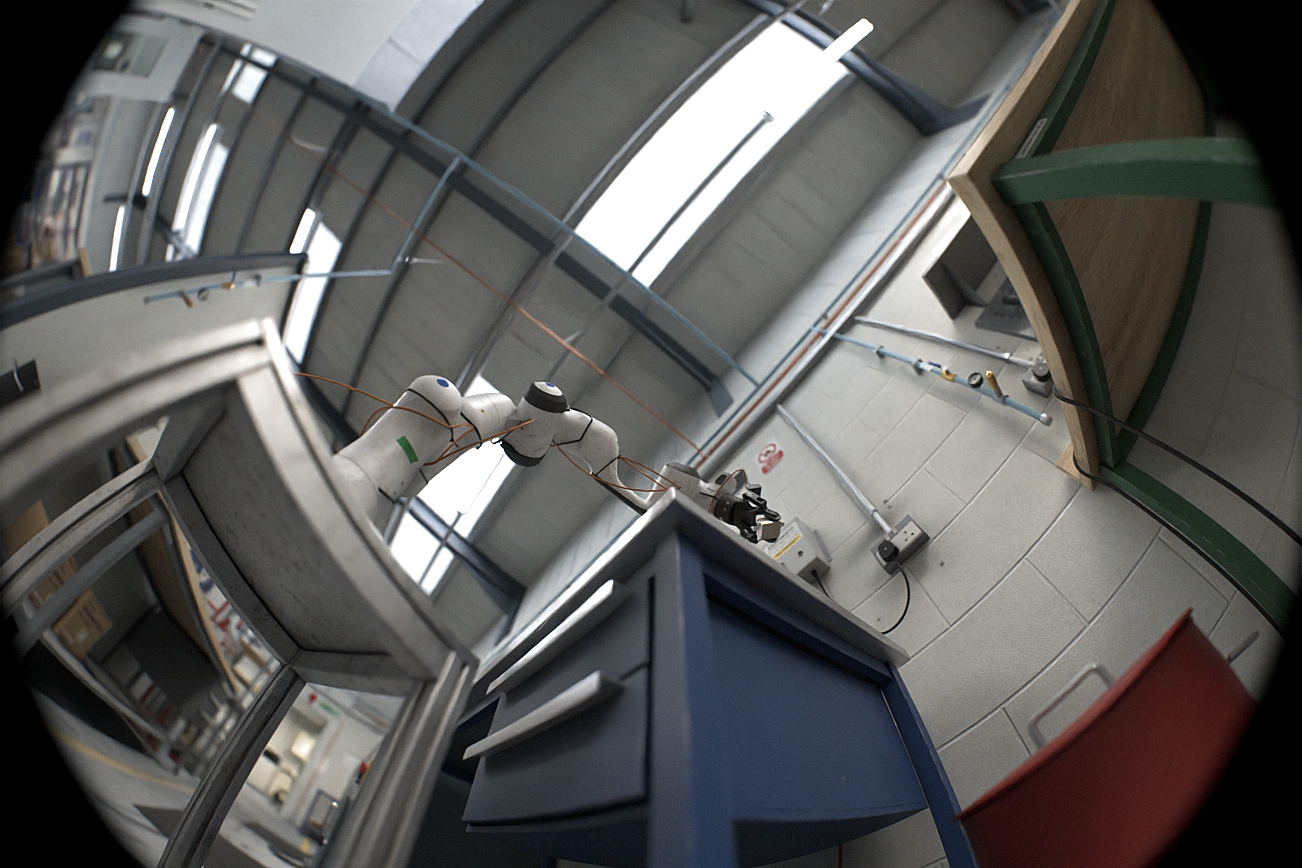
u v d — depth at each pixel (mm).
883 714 476
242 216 3505
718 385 3156
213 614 1415
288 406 217
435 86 3071
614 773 233
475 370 2969
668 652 300
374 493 423
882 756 370
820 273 3074
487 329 3879
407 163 3539
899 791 314
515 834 270
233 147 2787
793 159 3096
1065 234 280
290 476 204
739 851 288
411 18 1243
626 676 329
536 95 3174
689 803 165
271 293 1208
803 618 511
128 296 416
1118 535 344
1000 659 453
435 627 297
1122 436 370
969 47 2086
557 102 3185
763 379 2288
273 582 304
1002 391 799
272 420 198
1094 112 180
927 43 2248
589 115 3206
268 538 274
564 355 2915
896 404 1202
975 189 285
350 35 1010
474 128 3349
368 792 158
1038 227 263
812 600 508
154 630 738
